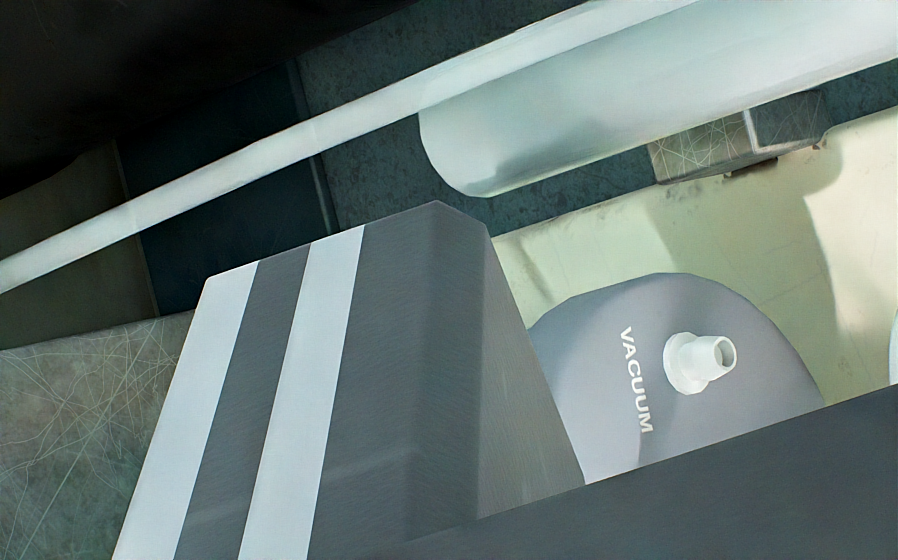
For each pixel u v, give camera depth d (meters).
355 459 0.096
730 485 0.059
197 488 0.099
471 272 0.117
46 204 1.201
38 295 1.185
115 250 1.224
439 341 0.106
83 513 0.700
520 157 1.047
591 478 0.571
